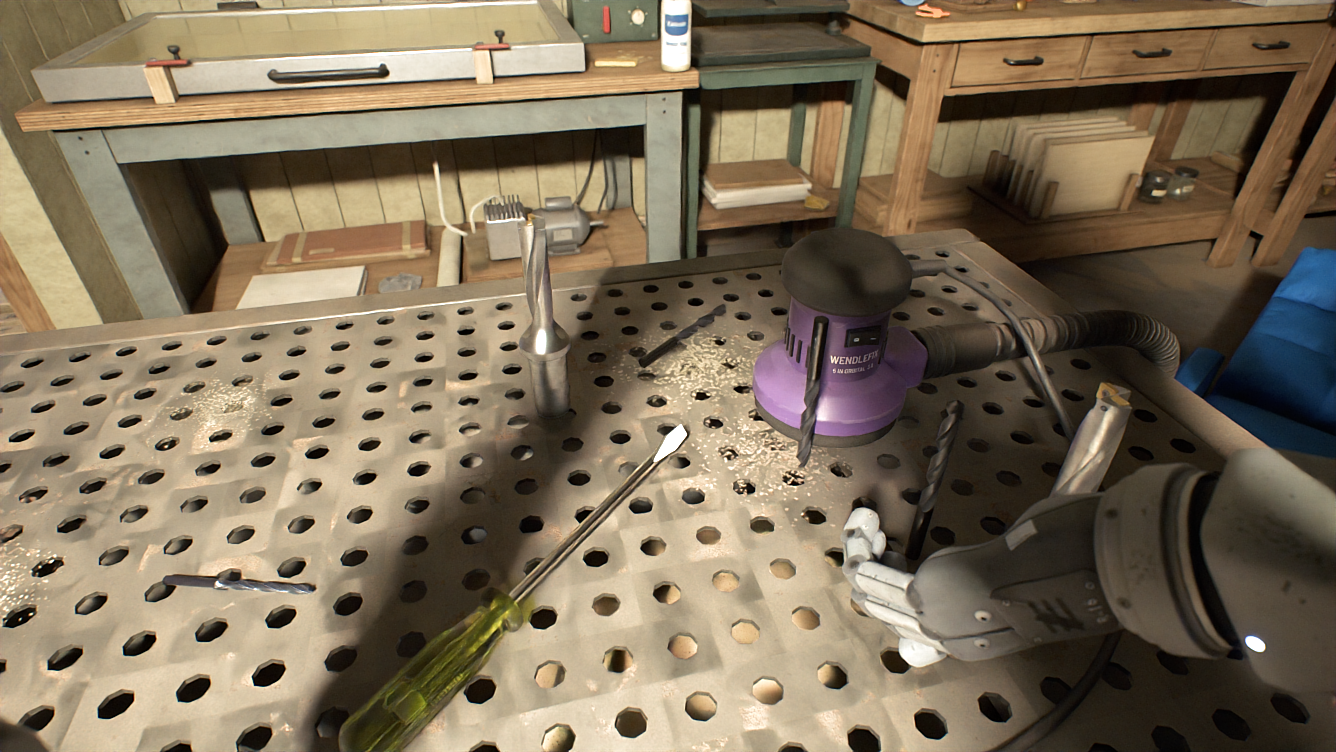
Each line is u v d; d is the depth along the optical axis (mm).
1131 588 241
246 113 1521
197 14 1960
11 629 449
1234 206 2587
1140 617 242
